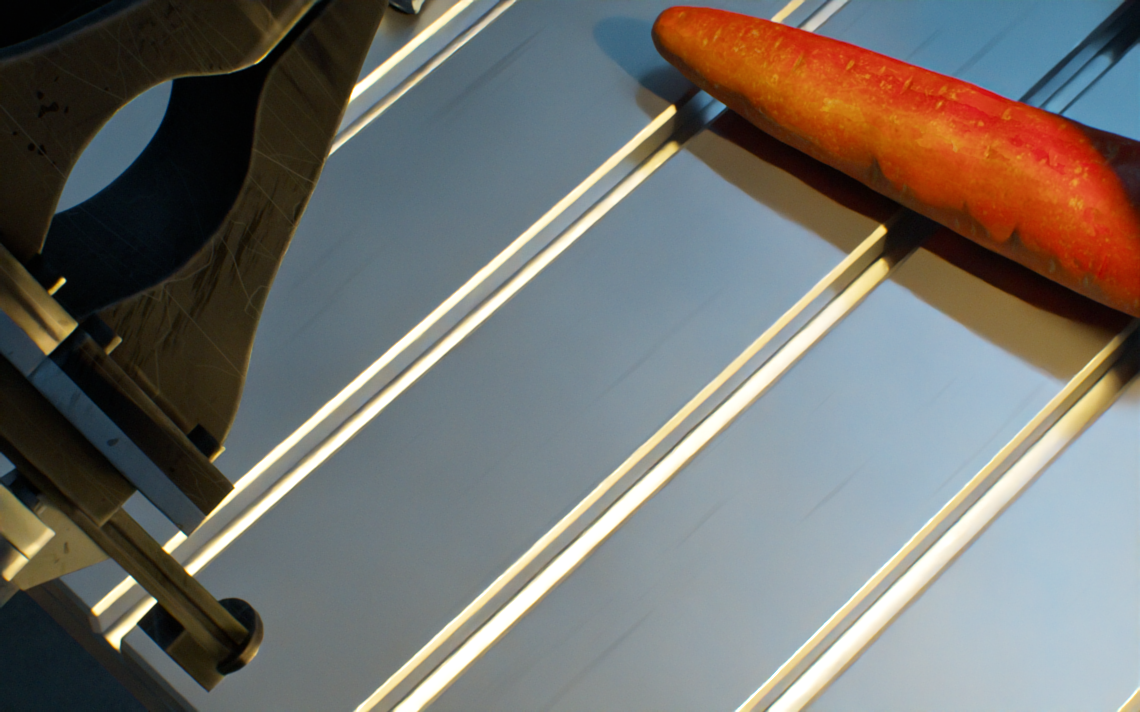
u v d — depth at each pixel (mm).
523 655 681
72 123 400
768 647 682
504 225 740
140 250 428
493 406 714
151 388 428
